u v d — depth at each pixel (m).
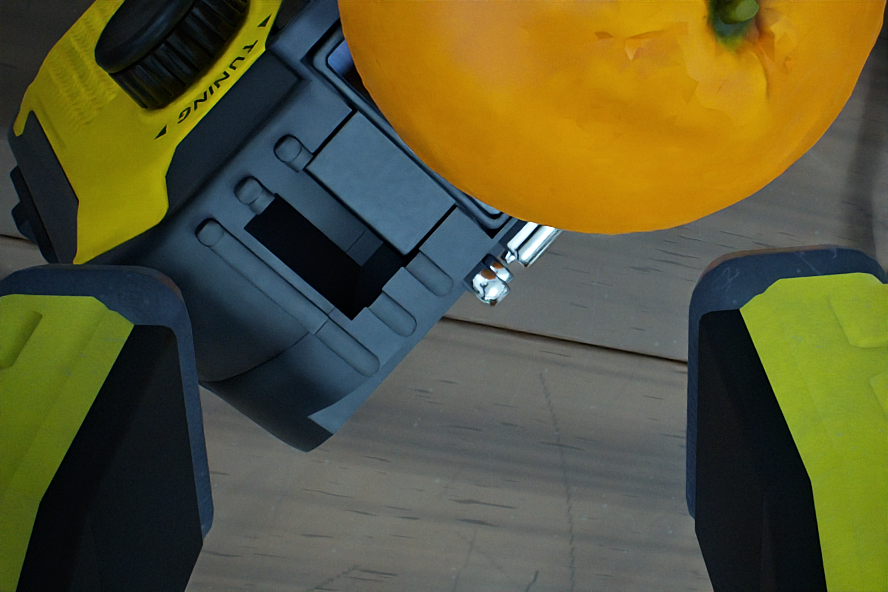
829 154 0.373
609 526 0.379
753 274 0.133
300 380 0.240
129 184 0.234
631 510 0.380
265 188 0.227
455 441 0.361
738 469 0.122
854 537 0.108
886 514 0.109
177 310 0.133
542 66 0.186
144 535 0.125
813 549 0.109
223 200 0.226
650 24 0.182
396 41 0.193
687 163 0.195
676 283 0.369
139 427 0.124
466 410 0.360
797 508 0.113
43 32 0.311
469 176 0.203
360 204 0.233
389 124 0.230
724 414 0.126
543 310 0.360
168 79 0.239
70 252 0.243
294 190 0.239
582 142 0.192
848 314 0.128
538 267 0.357
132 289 0.132
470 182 0.204
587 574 0.381
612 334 0.367
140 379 0.125
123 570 0.121
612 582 0.383
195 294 0.232
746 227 0.371
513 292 0.356
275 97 0.229
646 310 0.368
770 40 0.189
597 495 0.376
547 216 0.205
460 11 0.187
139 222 0.231
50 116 0.277
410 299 0.239
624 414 0.373
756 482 0.117
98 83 0.272
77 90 0.277
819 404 0.120
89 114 0.265
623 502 0.379
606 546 0.380
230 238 0.227
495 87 0.189
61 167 0.259
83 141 0.257
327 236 0.242
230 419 0.343
